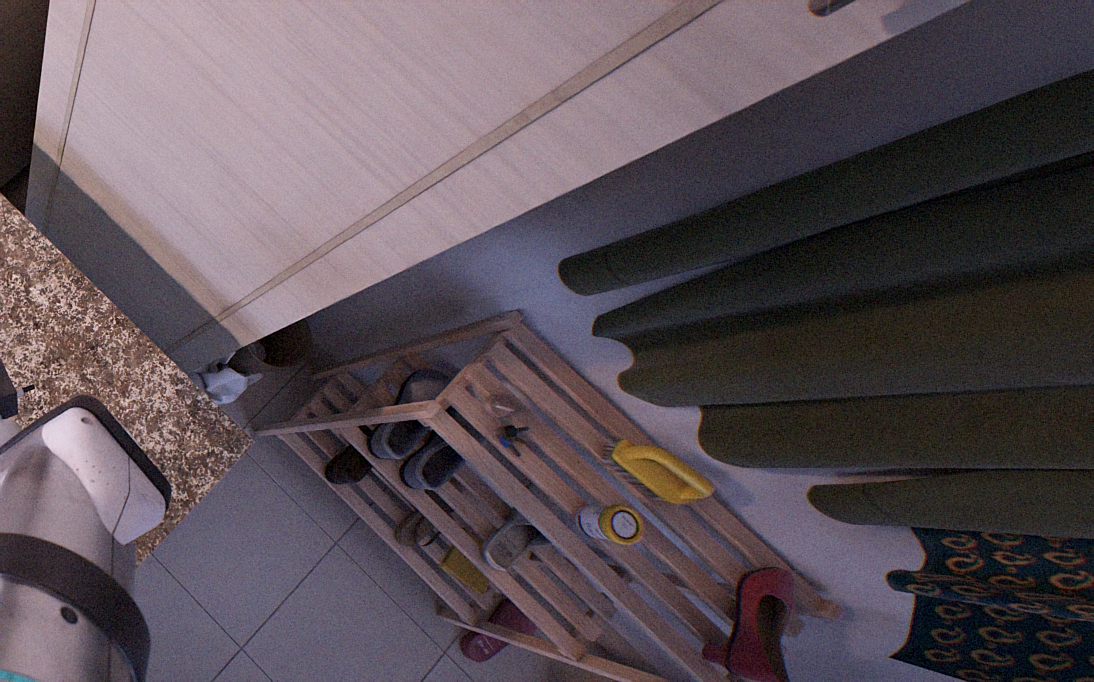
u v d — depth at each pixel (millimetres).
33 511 244
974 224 513
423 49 413
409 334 1237
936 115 523
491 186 446
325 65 480
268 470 1547
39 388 793
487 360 985
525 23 358
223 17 523
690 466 866
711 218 647
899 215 555
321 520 1528
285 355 1444
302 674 1458
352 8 431
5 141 1339
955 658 744
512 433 942
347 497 1421
